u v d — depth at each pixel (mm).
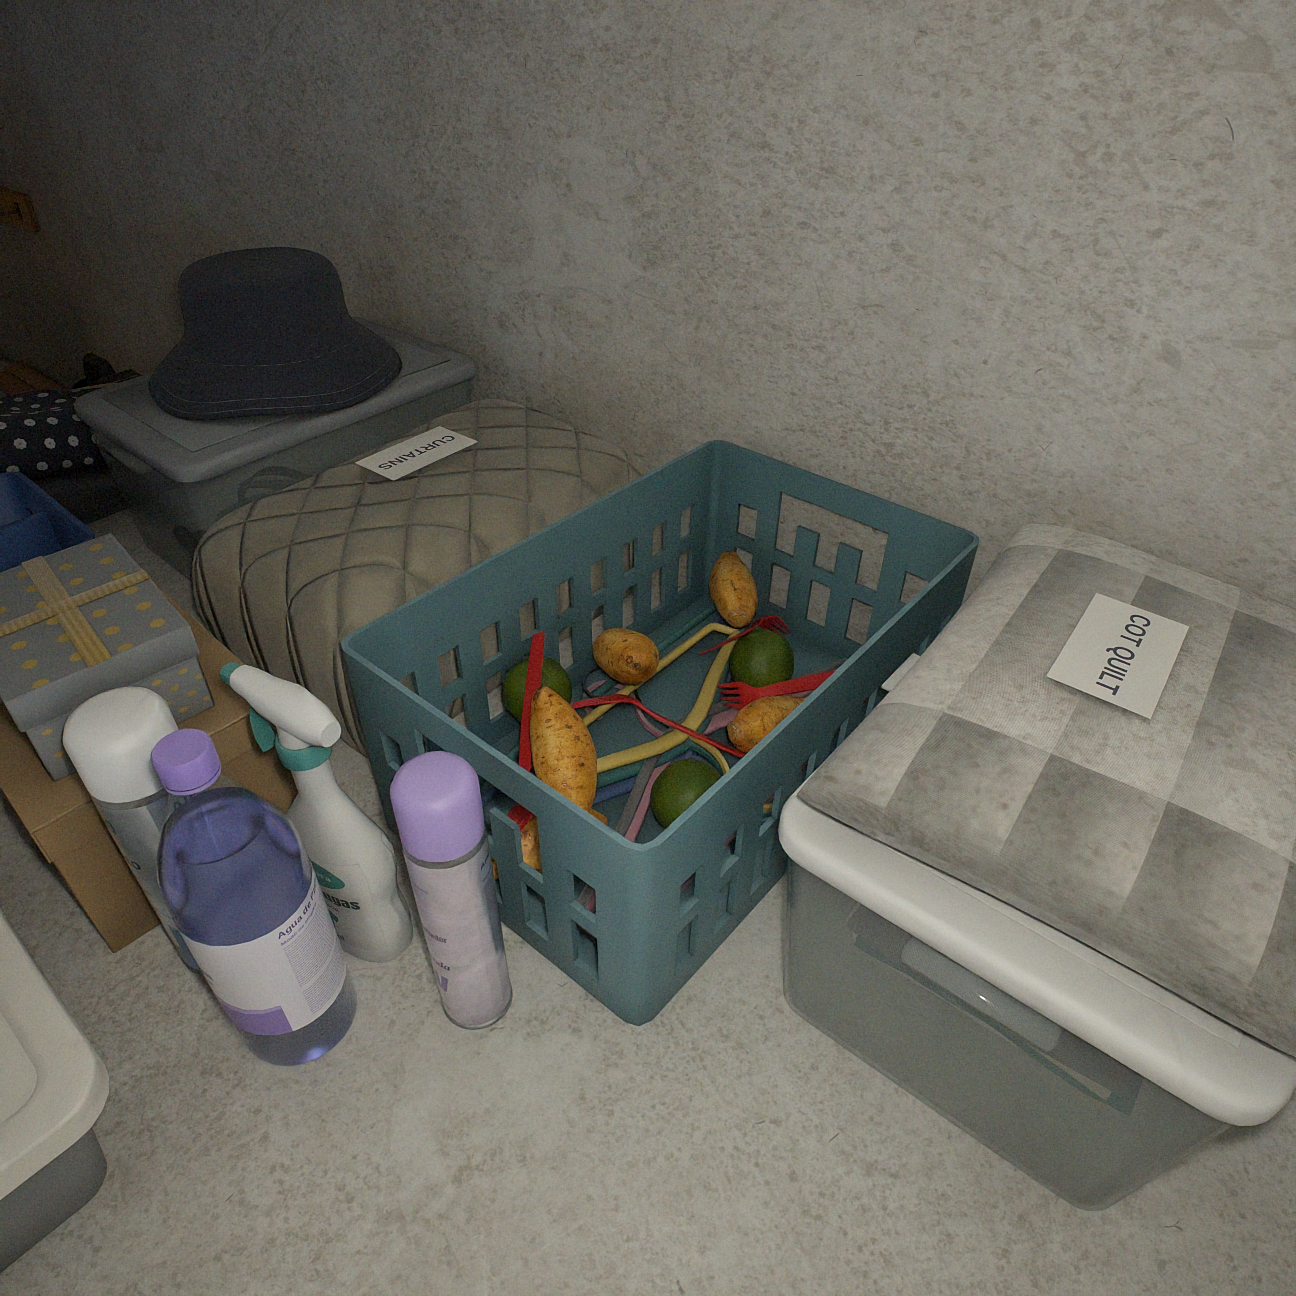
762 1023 630
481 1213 527
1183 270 596
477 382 1168
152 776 529
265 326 922
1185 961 396
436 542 773
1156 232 595
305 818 586
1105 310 642
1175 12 527
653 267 894
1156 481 676
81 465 1197
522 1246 513
